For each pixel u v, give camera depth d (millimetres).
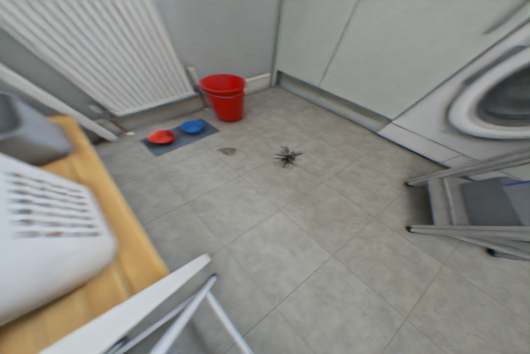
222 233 569
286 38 840
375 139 883
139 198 638
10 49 455
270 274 502
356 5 574
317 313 451
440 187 557
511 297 486
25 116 398
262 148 817
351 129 927
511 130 523
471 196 502
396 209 643
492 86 492
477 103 539
